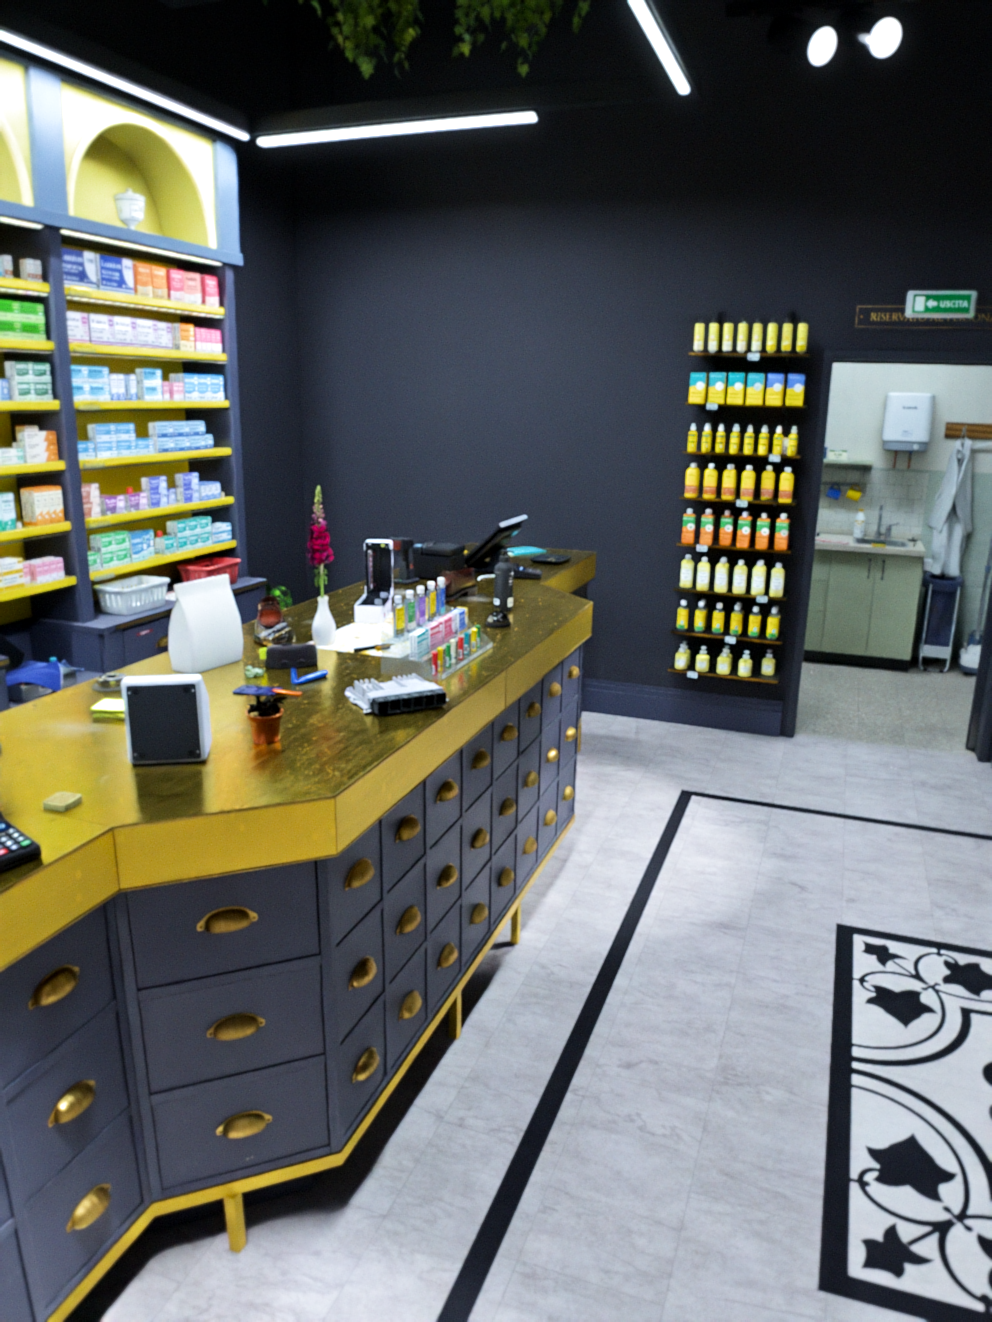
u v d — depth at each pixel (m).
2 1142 1.535
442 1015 2.627
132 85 3.663
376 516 5.927
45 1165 1.641
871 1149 2.370
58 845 1.602
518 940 3.277
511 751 2.982
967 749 5.216
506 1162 2.321
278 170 5.399
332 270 5.617
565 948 3.257
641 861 3.887
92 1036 1.728
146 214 4.417
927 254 4.524
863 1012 2.923
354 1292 1.959
